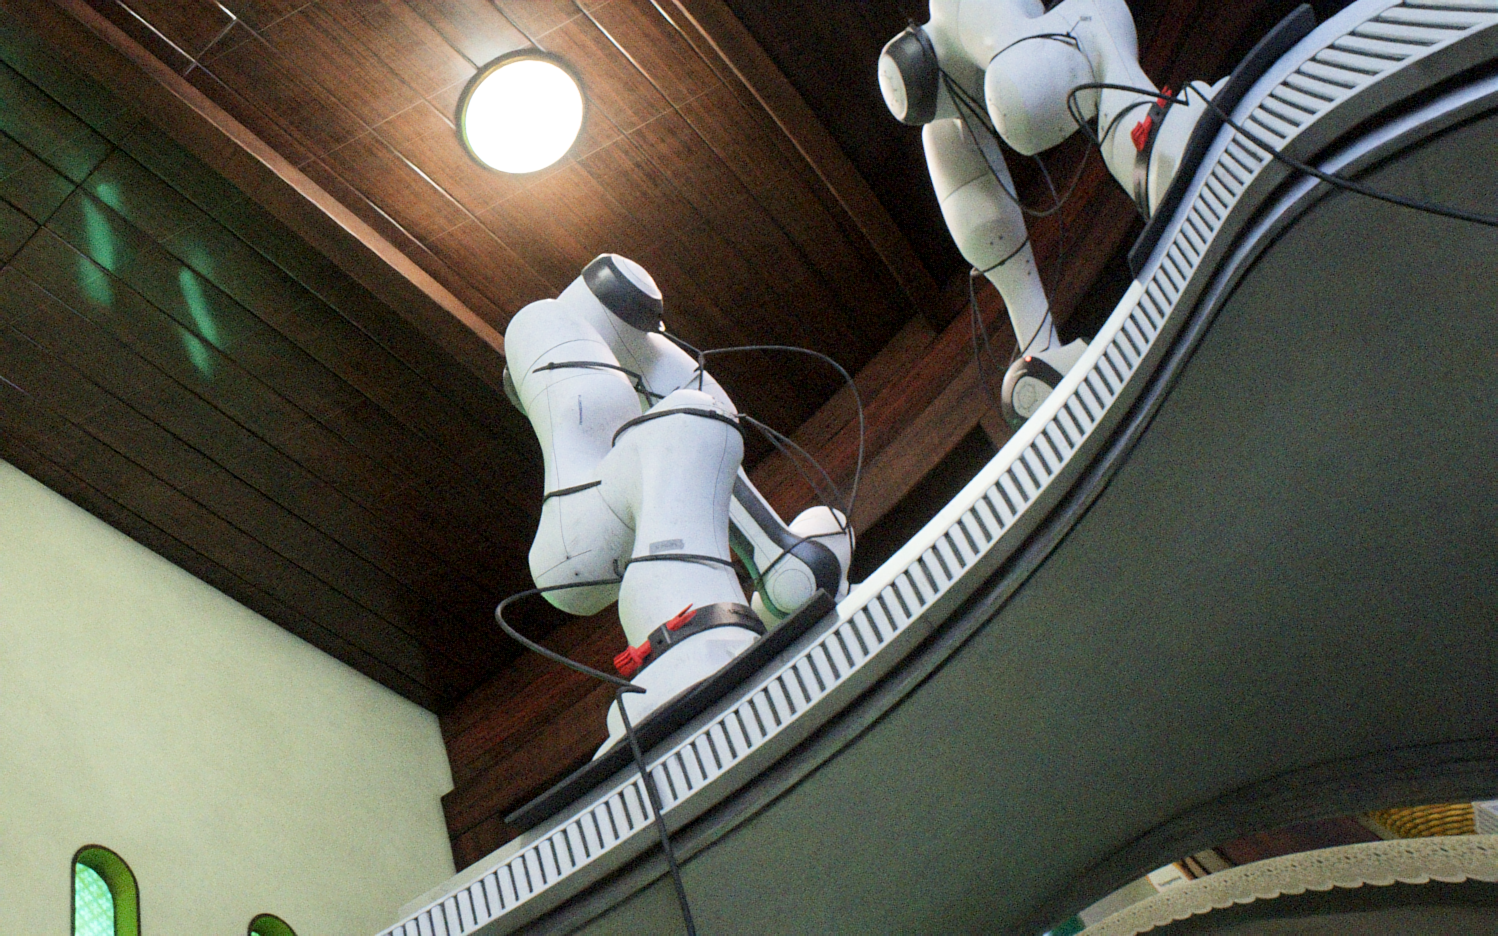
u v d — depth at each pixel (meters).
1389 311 0.622
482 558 3.953
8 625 3.202
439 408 3.650
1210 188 0.569
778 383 3.650
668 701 0.843
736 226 3.370
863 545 3.212
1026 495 0.657
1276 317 0.621
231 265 3.400
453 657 4.183
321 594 4.006
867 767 0.813
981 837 0.950
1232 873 1.124
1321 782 1.025
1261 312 0.618
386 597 4.023
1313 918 1.074
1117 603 0.770
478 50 3.109
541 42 3.099
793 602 1.283
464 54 3.114
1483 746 0.977
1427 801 0.990
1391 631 0.864
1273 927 1.088
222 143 3.070
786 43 3.094
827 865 0.892
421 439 3.704
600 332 1.415
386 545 3.909
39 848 2.701
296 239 3.365
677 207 3.337
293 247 3.377
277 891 3.104
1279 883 1.094
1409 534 0.774
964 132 1.267
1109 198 2.834
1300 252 0.589
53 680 3.162
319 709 3.875
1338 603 0.836
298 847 3.299
